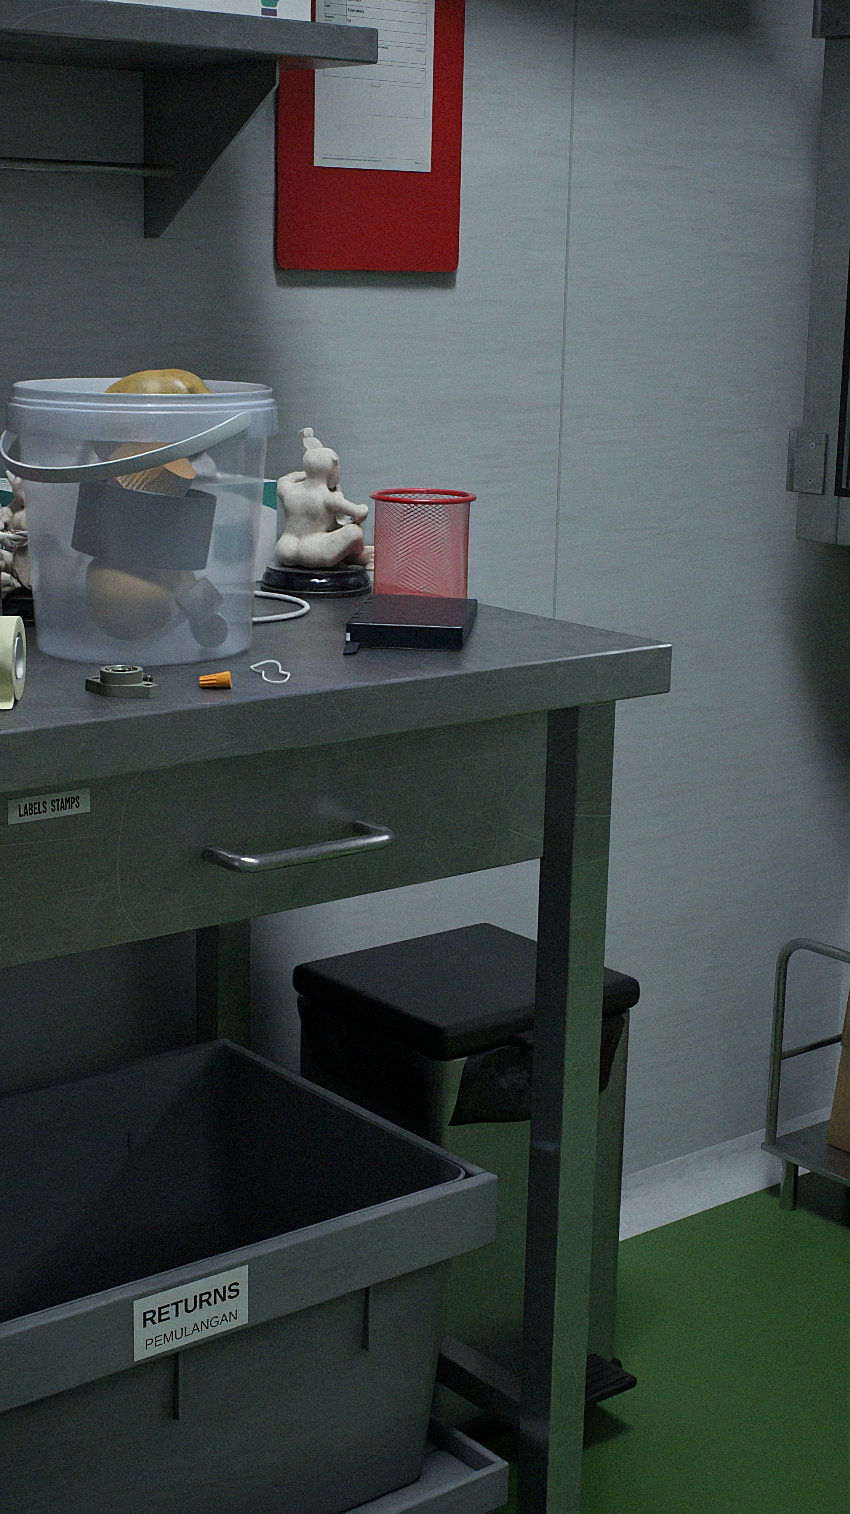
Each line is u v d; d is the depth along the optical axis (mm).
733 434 2605
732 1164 2850
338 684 1509
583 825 1721
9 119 1941
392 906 2405
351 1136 1913
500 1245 2166
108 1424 1607
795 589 2729
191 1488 1679
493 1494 1838
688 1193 2787
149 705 1425
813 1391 2325
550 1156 1789
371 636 1647
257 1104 2022
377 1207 1723
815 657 2778
